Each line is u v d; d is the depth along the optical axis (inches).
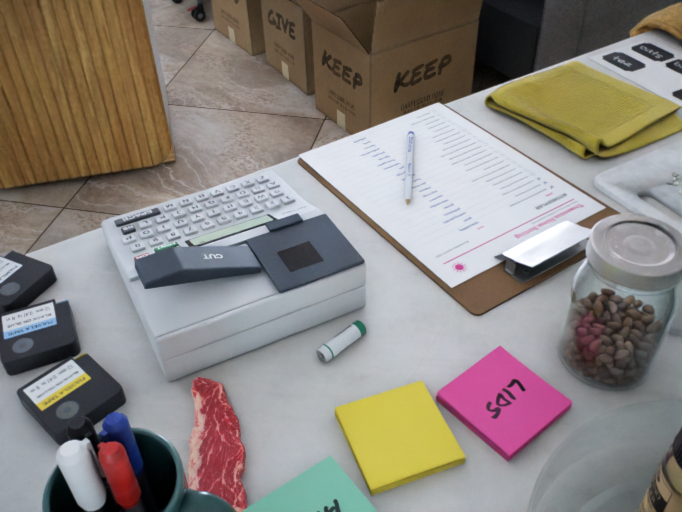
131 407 23.11
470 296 26.51
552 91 37.28
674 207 30.18
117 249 26.54
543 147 34.19
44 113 76.86
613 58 40.95
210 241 25.84
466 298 26.44
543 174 32.24
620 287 26.45
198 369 23.96
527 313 25.96
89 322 25.99
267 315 24.01
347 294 25.32
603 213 30.11
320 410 22.89
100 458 15.21
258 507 19.90
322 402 23.13
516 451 21.38
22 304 26.39
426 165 32.90
